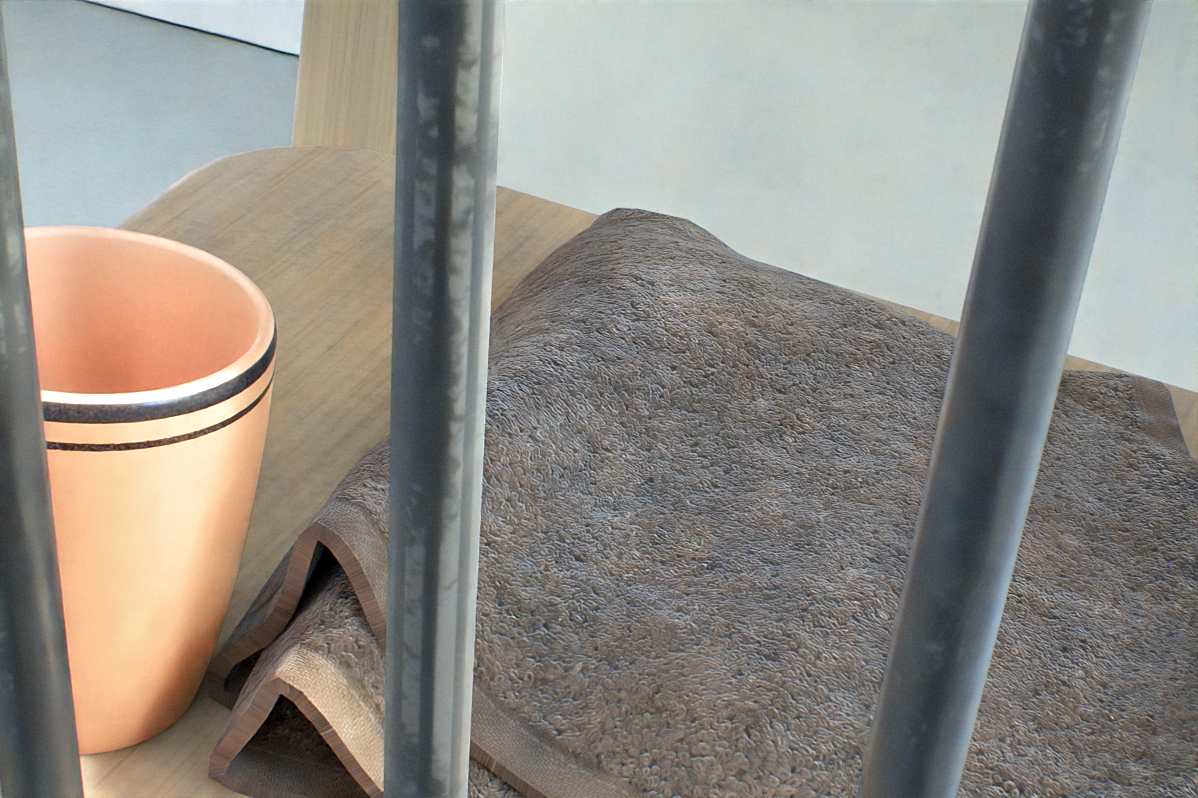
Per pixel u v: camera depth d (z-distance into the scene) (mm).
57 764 430
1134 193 1536
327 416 682
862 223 1599
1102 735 567
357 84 1428
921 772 356
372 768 524
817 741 540
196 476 517
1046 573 615
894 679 350
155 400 503
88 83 1994
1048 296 309
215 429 515
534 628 555
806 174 1598
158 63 2044
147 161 1890
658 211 1639
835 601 577
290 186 797
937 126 1559
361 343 718
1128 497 652
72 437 501
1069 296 311
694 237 715
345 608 539
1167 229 1539
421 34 314
